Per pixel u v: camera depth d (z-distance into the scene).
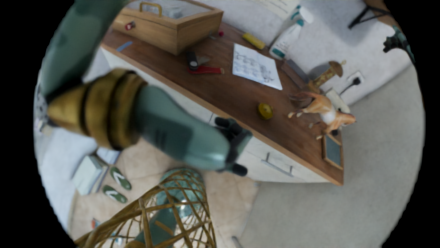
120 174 0.719
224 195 0.973
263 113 0.288
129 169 0.779
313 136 0.354
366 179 0.270
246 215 0.947
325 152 0.326
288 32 0.370
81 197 0.449
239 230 0.863
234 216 0.913
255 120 0.290
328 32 0.331
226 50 0.379
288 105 0.366
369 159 0.297
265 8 0.378
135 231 0.572
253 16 0.430
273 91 0.367
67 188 0.316
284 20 0.389
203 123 0.080
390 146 0.211
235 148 0.090
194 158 0.077
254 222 0.748
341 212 0.295
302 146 0.314
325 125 0.418
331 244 0.228
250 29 0.491
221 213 0.893
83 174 0.452
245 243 0.649
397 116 0.200
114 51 0.236
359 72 0.360
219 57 0.348
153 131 0.068
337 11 0.237
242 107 0.293
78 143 0.451
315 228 0.352
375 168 0.250
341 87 0.487
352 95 0.475
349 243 0.164
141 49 0.262
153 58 0.264
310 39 0.401
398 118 0.193
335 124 0.261
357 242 0.137
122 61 0.302
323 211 0.379
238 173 0.122
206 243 0.231
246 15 0.437
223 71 0.319
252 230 0.701
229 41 0.416
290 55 0.514
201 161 0.079
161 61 0.268
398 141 0.175
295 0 0.294
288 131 0.317
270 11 0.381
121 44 0.245
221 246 0.747
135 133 0.073
